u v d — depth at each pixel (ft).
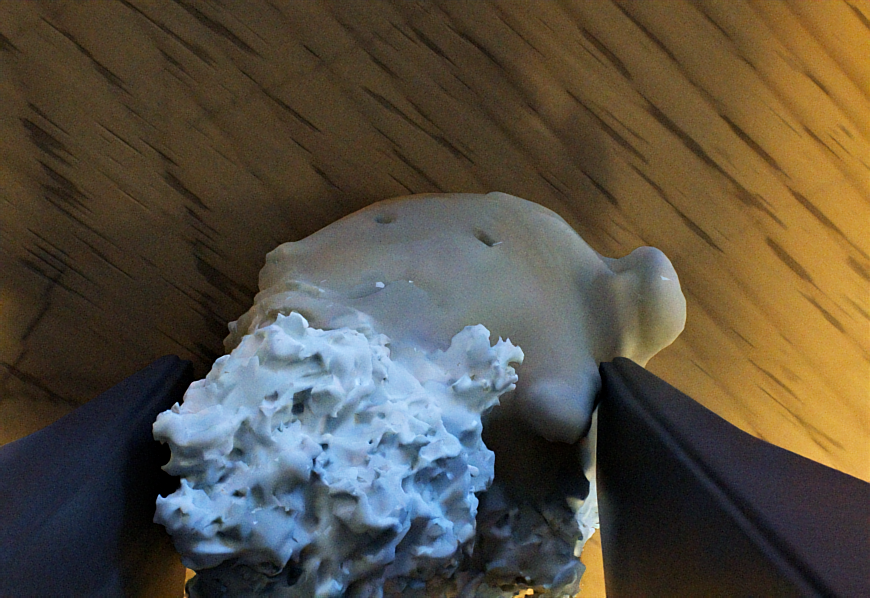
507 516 0.424
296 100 0.436
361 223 0.414
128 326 0.441
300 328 0.350
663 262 0.431
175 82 0.425
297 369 0.348
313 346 0.348
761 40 0.476
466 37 0.446
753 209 0.492
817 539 0.270
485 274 0.408
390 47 0.440
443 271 0.402
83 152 0.422
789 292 0.505
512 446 0.417
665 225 0.484
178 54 0.423
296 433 0.350
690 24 0.467
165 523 0.335
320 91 0.438
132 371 0.445
